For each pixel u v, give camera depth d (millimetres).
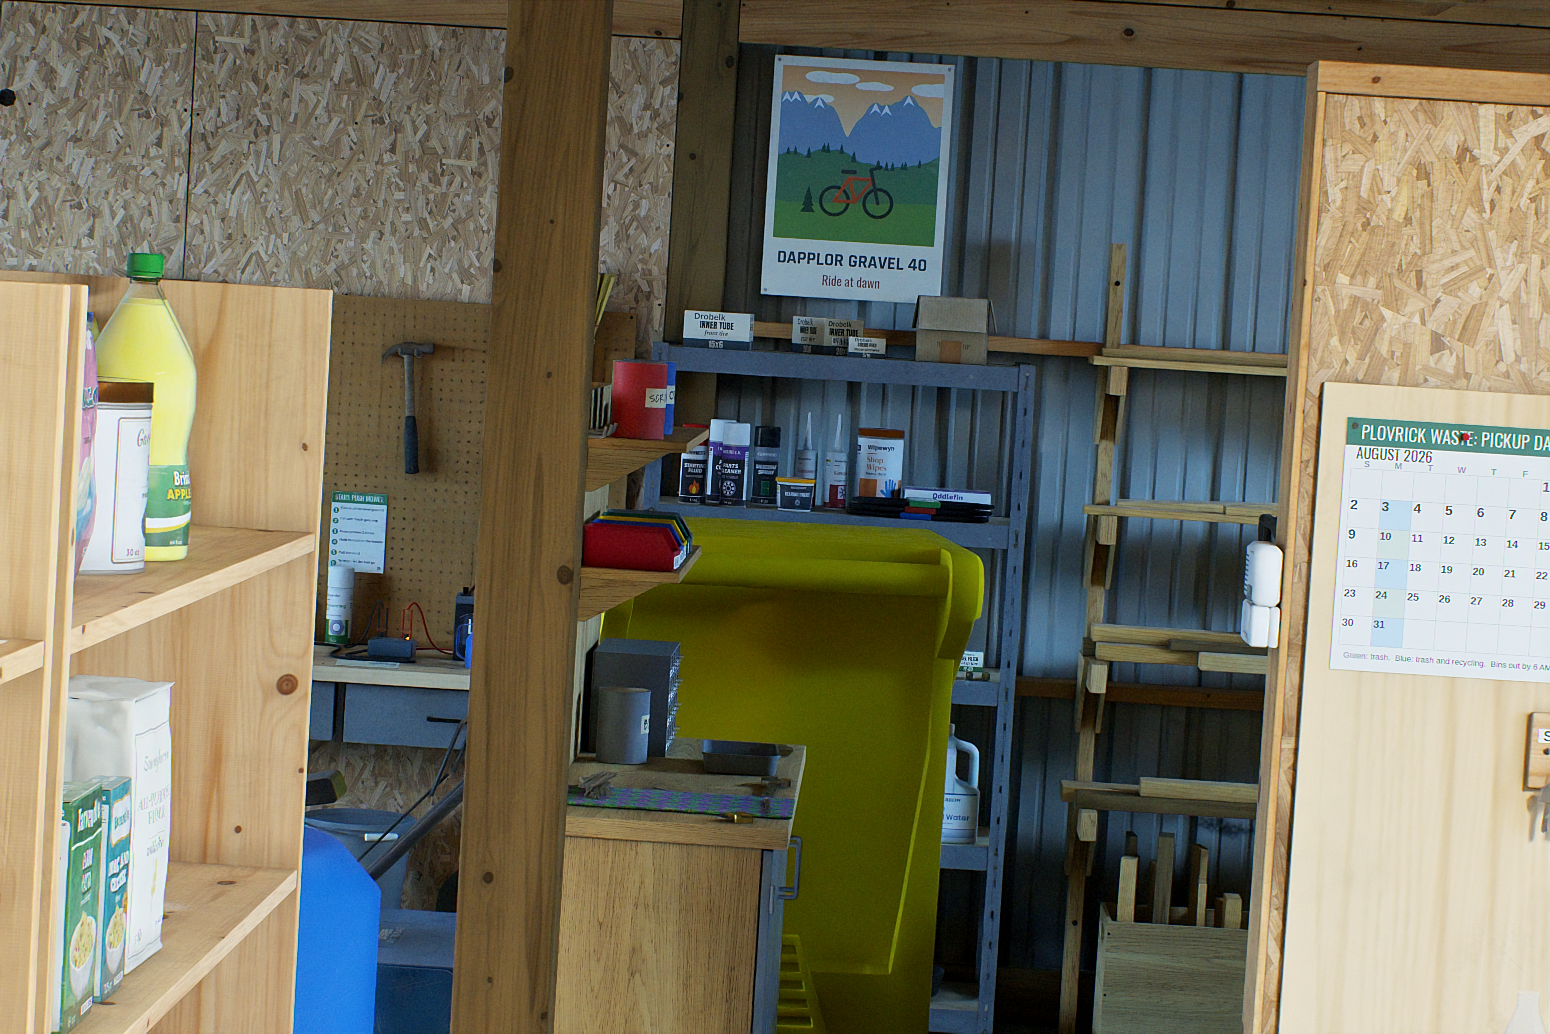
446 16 9486
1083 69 9584
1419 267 4481
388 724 8999
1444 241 4479
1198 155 9587
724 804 6790
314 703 9002
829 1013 8204
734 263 9638
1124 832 9696
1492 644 4490
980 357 9157
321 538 9546
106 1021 3082
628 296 9511
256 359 3888
